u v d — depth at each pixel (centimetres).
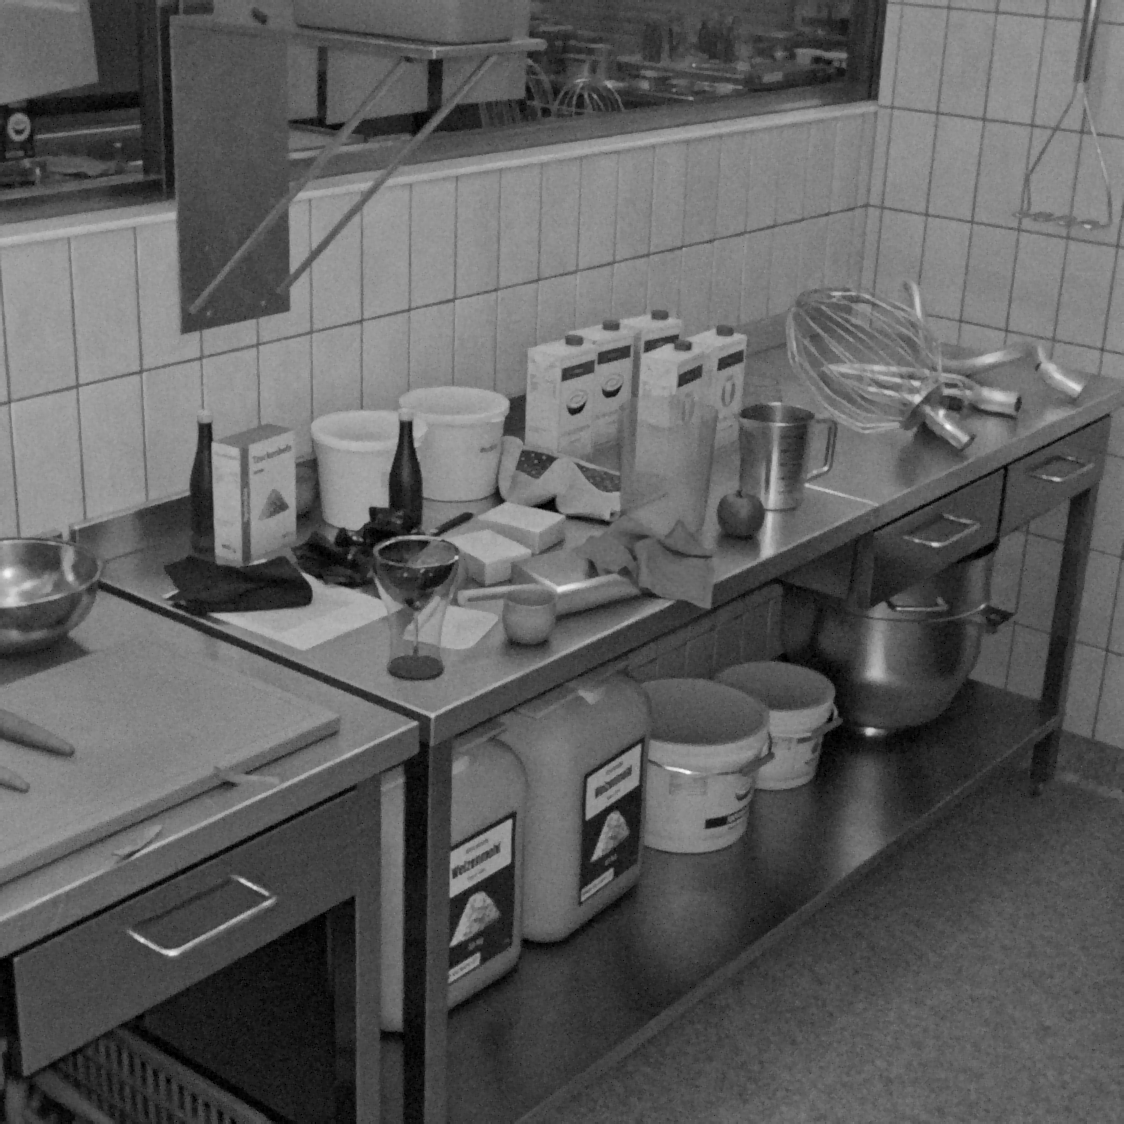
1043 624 384.8
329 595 235.9
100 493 243.0
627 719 288.3
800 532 265.2
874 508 277.5
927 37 366.7
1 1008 170.6
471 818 260.7
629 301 326.5
